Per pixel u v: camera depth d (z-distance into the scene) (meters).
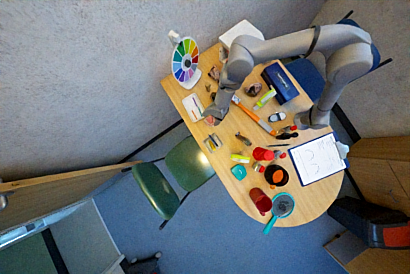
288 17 0.688
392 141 0.749
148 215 1.334
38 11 0.201
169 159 0.846
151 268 1.140
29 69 0.266
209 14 0.438
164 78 0.619
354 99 0.933
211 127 0.570
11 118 0.327
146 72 0.528
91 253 1.384
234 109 0.564
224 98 0.344
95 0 0.239
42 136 0.462
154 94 0.695
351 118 1.046
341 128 1.169
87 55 0.333
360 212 0.830
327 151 0.498
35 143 0.464
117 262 1.216
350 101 0.975
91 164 0.977
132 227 1.346
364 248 0.843
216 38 0.572
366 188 0.917
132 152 1.309
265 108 0.548
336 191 0.483
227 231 1.225
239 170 0.513
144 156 1.394
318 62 1.045
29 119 0.369
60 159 0.668
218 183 1.275
